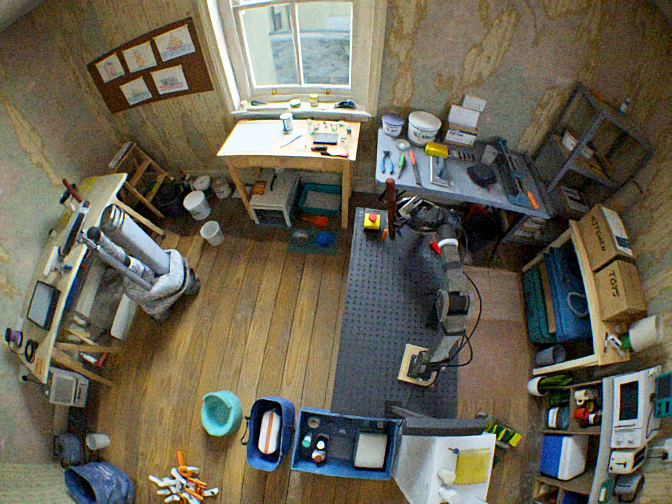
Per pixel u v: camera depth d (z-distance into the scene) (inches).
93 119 57.85
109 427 53.36
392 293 42.40
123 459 49.08
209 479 50.49
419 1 33.72
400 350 38.20
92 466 39.38
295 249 81.95
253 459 47.64
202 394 61.79
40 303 38.52
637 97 26.81
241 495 49.32
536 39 31.90
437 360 30.08
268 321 71.76
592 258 45.86
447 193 53.76
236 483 50.71
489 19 32.59
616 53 21.53
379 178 54.84
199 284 73.78
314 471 45.37
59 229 51.01
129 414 56.62
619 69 24.59
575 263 57.17
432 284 43.01
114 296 74.40
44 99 33.07
